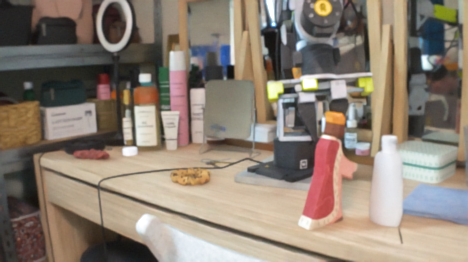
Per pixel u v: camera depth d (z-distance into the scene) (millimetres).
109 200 964
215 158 1097
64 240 1247
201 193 814
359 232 608
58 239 1230
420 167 835
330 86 644
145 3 1648
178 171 918
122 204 931
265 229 664
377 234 597
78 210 1073
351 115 1024
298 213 696
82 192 1043
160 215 848
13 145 1204
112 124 1523
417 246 548
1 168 1159
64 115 1355
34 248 1301
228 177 920
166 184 877
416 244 555
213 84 1122
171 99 1244
